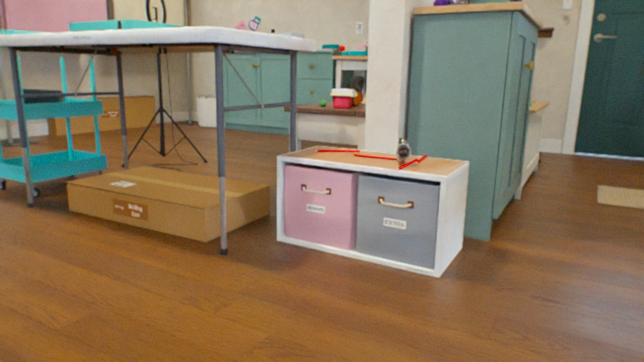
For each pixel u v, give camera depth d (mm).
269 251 1629
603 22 3580
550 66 3804
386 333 1128
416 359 1027
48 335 1092
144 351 1037
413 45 1783
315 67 4364
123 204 1878
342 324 1165
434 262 1463
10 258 1527
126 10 4561
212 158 3342
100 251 1600
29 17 3794
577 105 3744
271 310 1226
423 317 1206
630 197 2448
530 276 1467
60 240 1695
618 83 3605
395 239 1506
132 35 1506
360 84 2273
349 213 1579
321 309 1236
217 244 1686
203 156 3413
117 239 1716
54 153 2595
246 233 1806
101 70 4774
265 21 5084
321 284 1383
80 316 1178
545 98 3864
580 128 3781
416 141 1844
